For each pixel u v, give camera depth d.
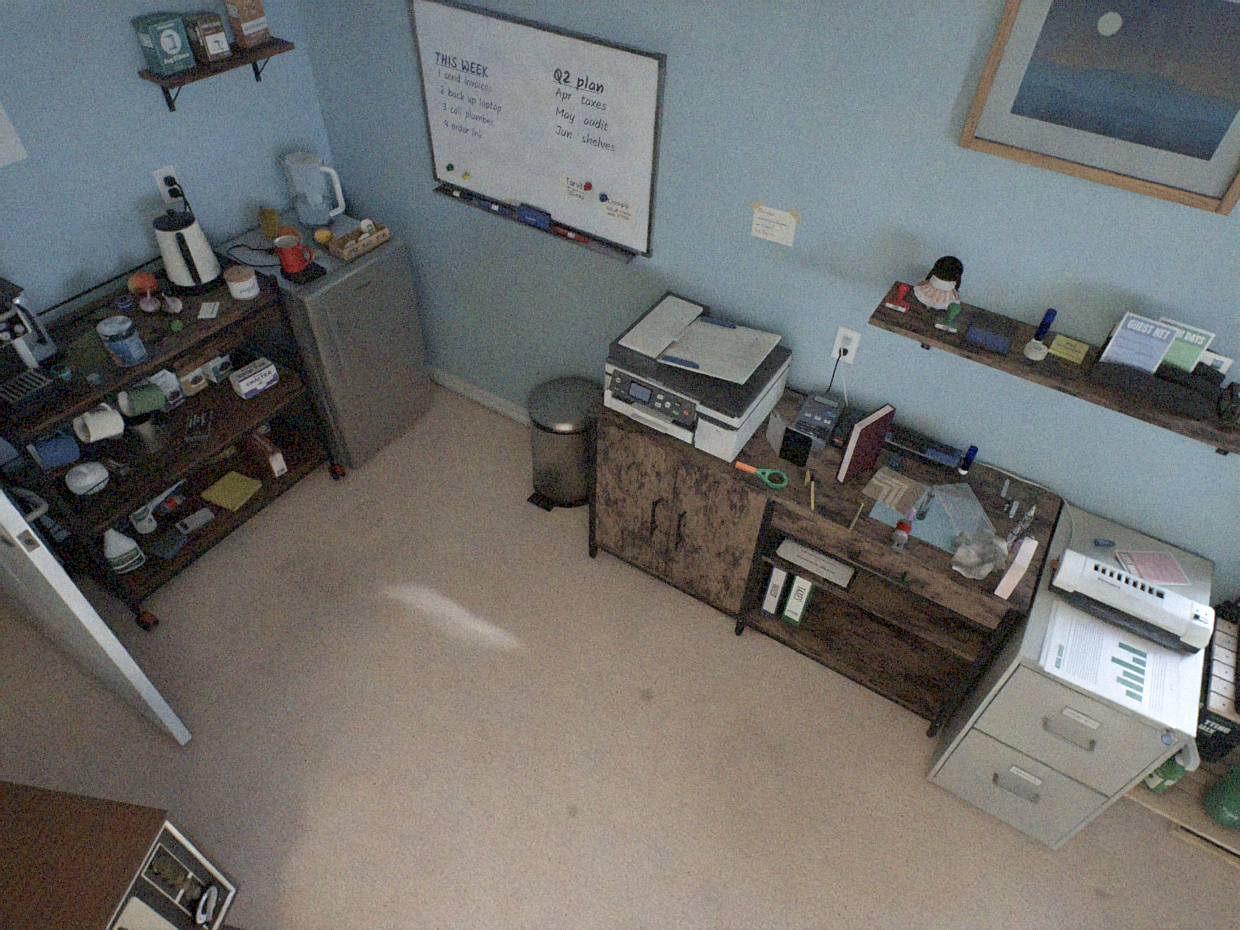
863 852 2.203
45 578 1.734
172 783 2.255
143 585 2.562
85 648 2.180
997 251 1.914
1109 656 1.845
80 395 2.135
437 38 2.415
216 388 2.767
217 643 2.580
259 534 2.907
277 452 2.869
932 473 2.235
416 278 3.209
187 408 2.687
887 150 1.911
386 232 2.797
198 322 2.390
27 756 2.292
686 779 2.328
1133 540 2.115
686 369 2.217
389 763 2.323
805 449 2.180
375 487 3.098
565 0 2.128
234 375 2.702
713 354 2.205
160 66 2.285
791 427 2.348
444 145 2.666
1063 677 1.800
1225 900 2.156
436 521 2.988
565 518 3.027
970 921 2.091
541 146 2.449
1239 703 1.889
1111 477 2.105
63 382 2.120
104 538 2.506
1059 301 1.906
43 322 2.380
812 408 2.352
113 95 2.292
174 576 2.631
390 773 2.303
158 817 1.415
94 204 2.369
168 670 2.504
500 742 2.384
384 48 2.571
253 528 2.926
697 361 2.184
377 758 2.332
